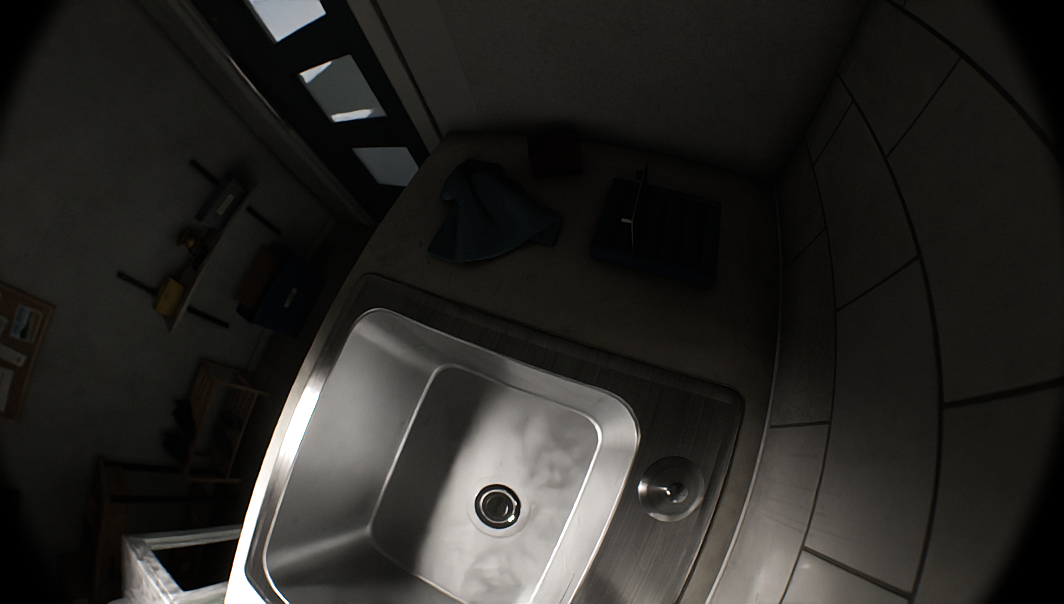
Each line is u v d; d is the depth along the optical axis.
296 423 0.352
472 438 0.545
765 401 0.261
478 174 0.393
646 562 0.219
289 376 1.455
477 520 0.474
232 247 1.256
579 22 0.289
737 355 0.289
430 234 0.444
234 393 1.356
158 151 0.738
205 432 1.199
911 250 0.109
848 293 0.175
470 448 0.537
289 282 1.424
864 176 0.161
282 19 0.548
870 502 0.091
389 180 1.292
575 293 0.359
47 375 0.386
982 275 0.056
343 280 1.658
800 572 0.113
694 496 0.232
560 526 0.447
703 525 0.222
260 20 0.548
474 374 0.599
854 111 0.167
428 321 0.379
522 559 0.429
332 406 0.388
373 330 0.434
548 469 0.496
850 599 0.067
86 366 0.565
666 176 0.409
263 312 1.297
